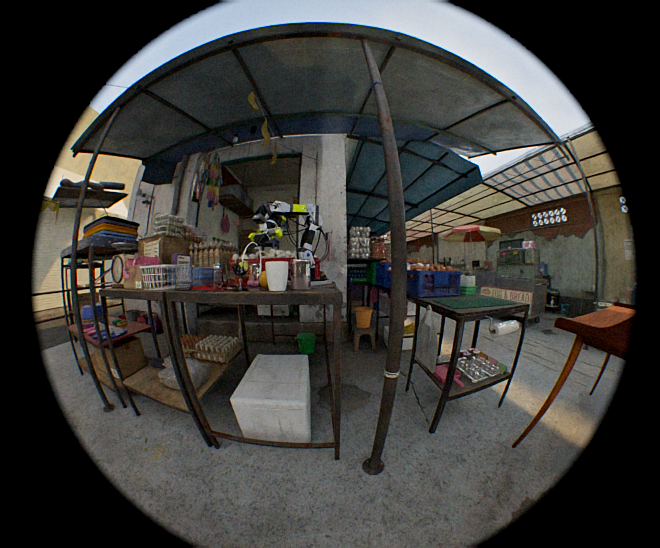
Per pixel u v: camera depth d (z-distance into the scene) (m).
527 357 1.144
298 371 1.017
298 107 1.293
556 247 2.252
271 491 0.394
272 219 0.745
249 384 0.824
